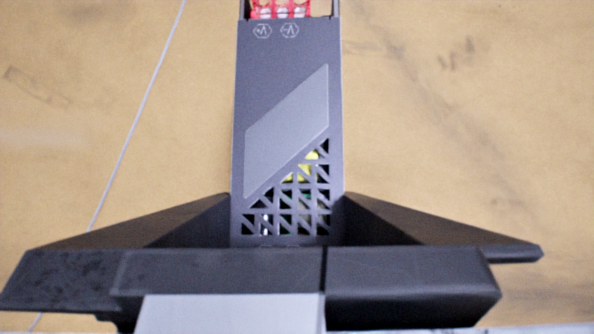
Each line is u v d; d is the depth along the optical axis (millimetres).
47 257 52
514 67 327
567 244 323
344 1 325
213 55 321
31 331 309
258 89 144
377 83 323
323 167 144
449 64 326
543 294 320
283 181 143
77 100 316
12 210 312
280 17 161
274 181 137
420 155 322
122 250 53
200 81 320
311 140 139
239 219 135
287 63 145
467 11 328
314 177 136
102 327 311
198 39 321
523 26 329
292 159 138
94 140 316
